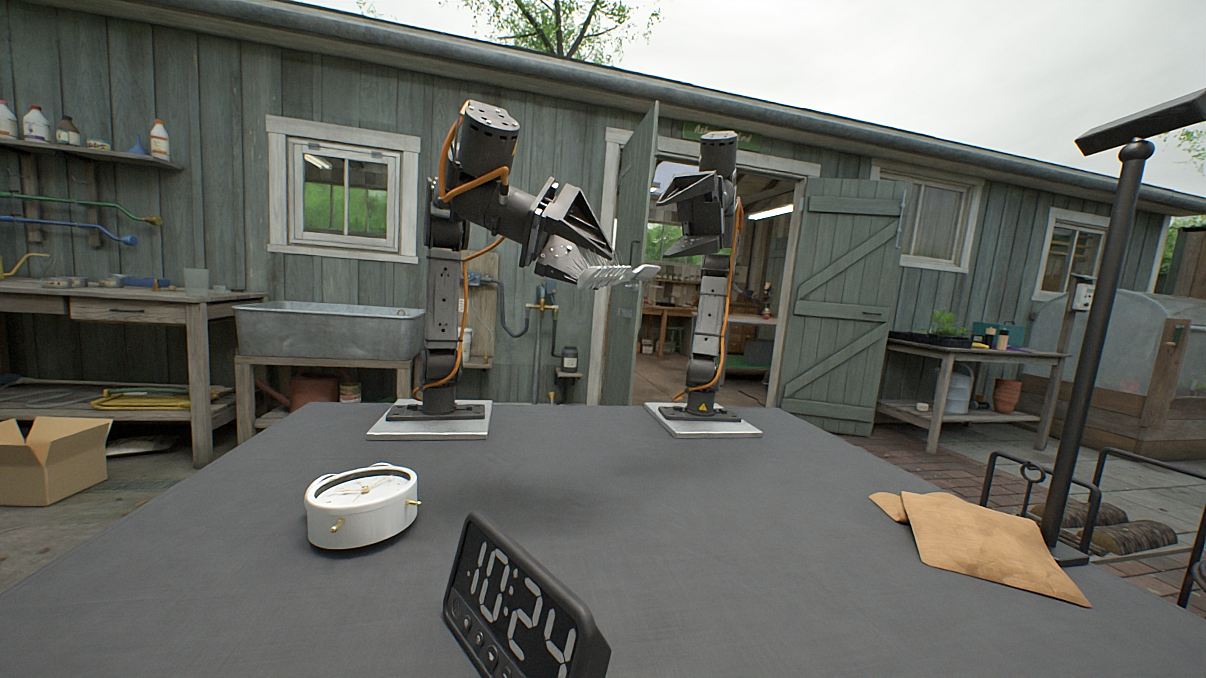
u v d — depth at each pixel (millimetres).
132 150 2048
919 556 513
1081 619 424
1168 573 1718
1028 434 3630
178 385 2270
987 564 482
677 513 570
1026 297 3797
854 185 3015
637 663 337
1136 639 402
